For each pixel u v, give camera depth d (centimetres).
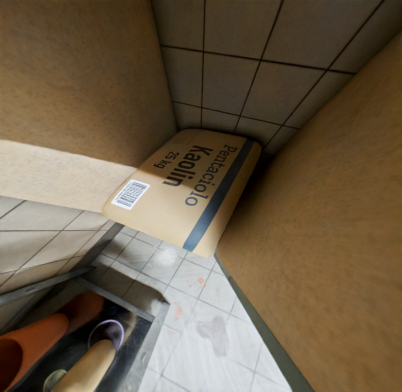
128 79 30.0
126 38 25.7
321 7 20.8
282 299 12.8
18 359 34.2
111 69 26.3
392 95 14.3
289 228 17.9
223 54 30.4
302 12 21.8
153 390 42.9
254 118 42.2
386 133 12.5
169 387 43.1
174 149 41.5
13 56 16.7
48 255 39.0
